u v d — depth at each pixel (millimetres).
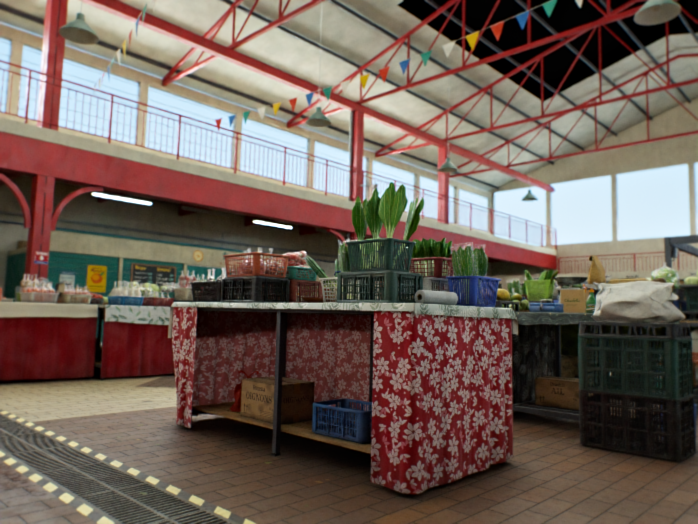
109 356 6619
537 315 4485
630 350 3566
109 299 7075
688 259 23047
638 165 24697
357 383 4121
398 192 3057
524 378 4916
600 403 3670
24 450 3240
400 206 3025
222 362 4466
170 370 7166
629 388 3860
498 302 4770
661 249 23774
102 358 6556
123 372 6726
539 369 5129
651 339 3486
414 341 2614
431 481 2658
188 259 14001
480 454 2952
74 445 3389
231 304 3627
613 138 25538
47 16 10846
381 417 2694
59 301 6676
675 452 3348
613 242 25149
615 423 3968
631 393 3547
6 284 12952
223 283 3761
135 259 13045
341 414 3063
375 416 2715
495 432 3094
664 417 3759
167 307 7189
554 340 5371
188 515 2271
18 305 6084
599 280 4754
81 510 2297
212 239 16917
